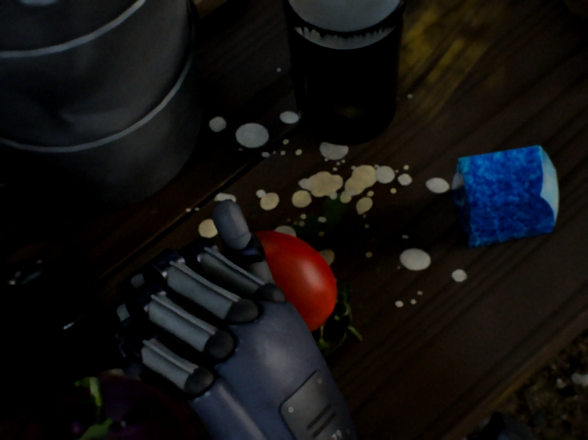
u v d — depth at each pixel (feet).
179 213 2.741
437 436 2.517
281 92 2.855
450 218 2.711
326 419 2.175
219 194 2.754
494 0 2.934
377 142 2.793
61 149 2.473
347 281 2.661
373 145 2.791
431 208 2.722
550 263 2.659
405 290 2.647
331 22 2.478
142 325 2.152
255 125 2.820
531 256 2.668
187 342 2.138
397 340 2.603
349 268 2.673
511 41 2.886
